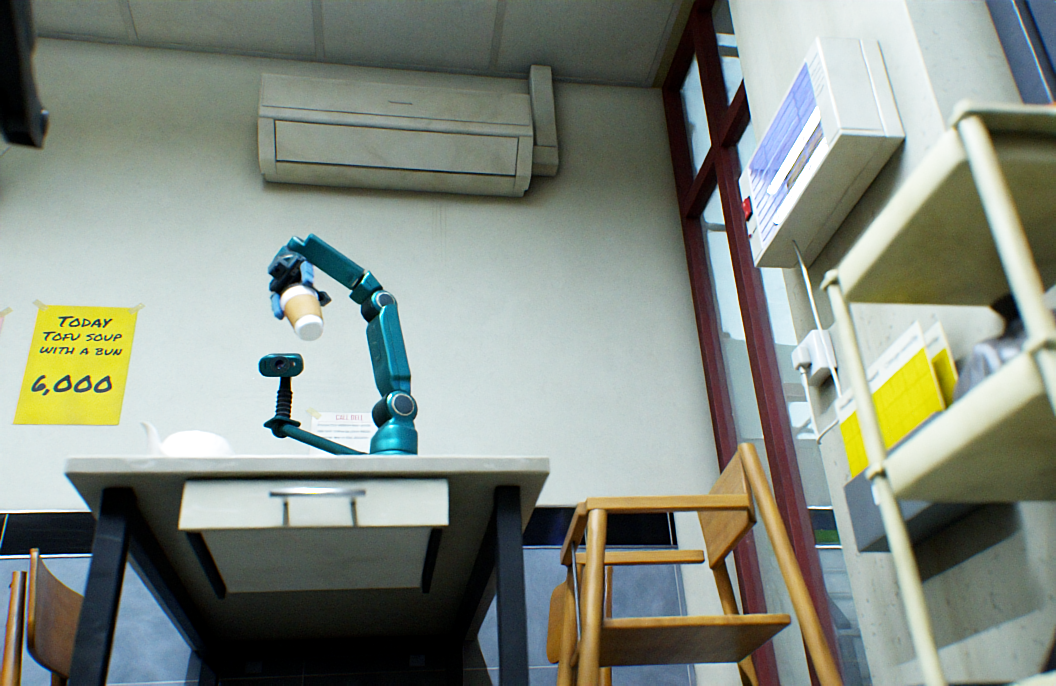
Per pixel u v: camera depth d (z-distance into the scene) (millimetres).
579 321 3099
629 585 2696
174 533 1659
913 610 1114
